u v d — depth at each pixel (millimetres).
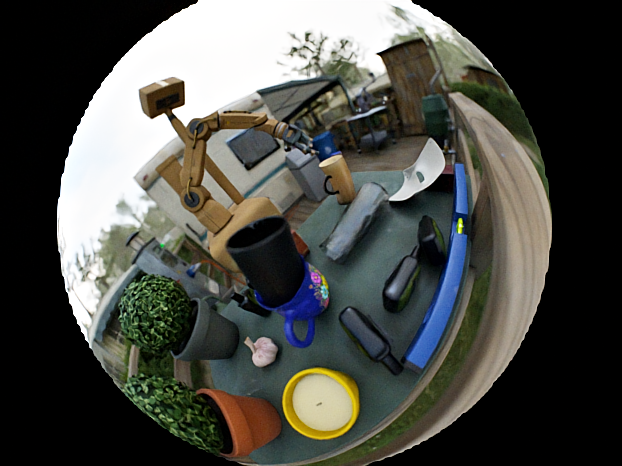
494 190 61
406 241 231
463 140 388
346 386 82
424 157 249
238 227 402
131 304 100
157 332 113
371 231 297
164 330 122
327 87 2732
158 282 161
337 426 52
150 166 1018
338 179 370
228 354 214
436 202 240
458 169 197
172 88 240
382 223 294
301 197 2447
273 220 180
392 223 278
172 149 1134
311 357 171
